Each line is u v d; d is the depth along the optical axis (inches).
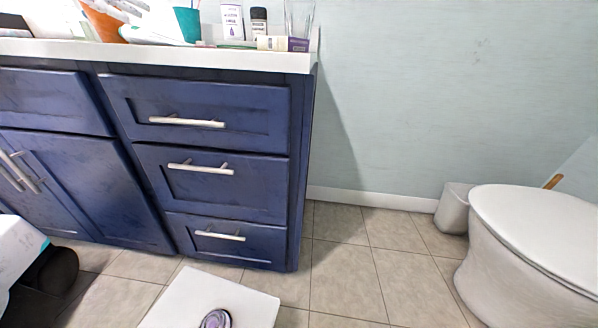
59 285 25.74
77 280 28.75
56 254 26.20
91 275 29.45
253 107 13.95
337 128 36.63
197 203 20.74
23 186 23.90
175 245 27.90
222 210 20.82
